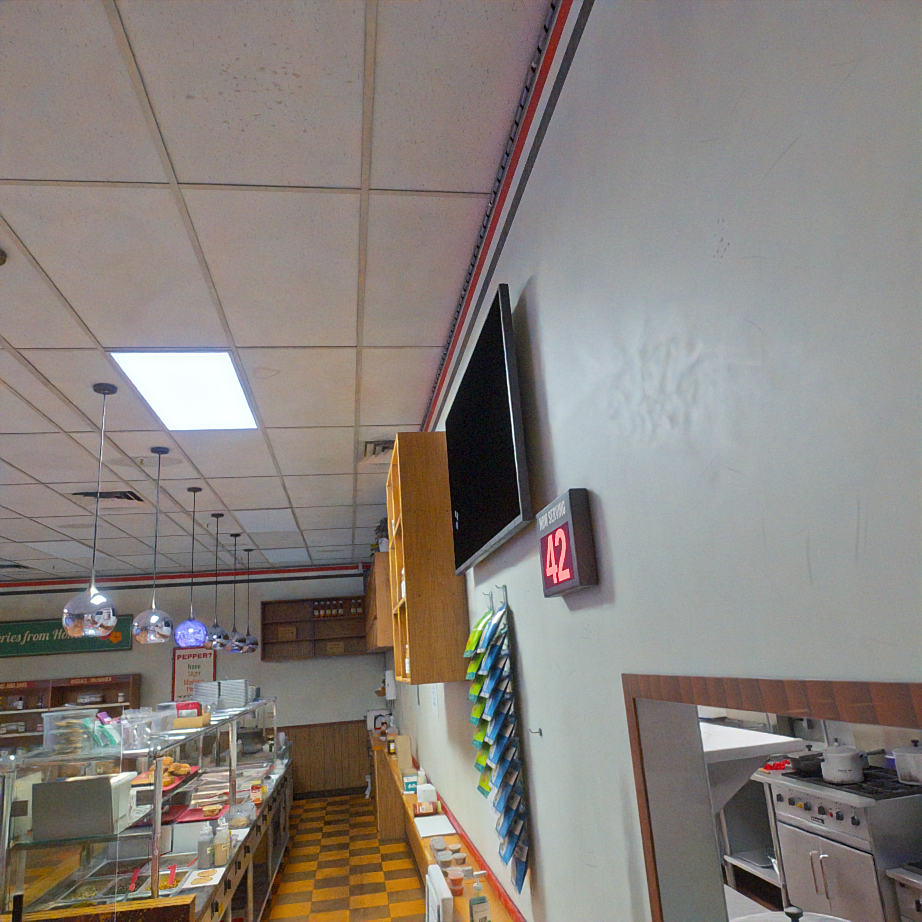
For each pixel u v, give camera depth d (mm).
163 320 3060
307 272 2777
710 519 1048
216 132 2014
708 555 1057
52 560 8752
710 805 1308
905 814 3696
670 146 1135
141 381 3650
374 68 1838
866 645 734
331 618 10424
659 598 1228
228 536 8052
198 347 3335
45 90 1813
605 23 1385
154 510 6521
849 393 750
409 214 2463
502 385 2050
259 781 5011
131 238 2469
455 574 3225
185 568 10182
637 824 1346
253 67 1803
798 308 830
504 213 2277
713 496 1038
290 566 10769
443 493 3324
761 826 5295
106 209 2304
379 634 6289
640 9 1225
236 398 3981
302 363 3611
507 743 2224
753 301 921
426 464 3351
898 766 3962
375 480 6061
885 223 691
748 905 2454
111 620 3348
